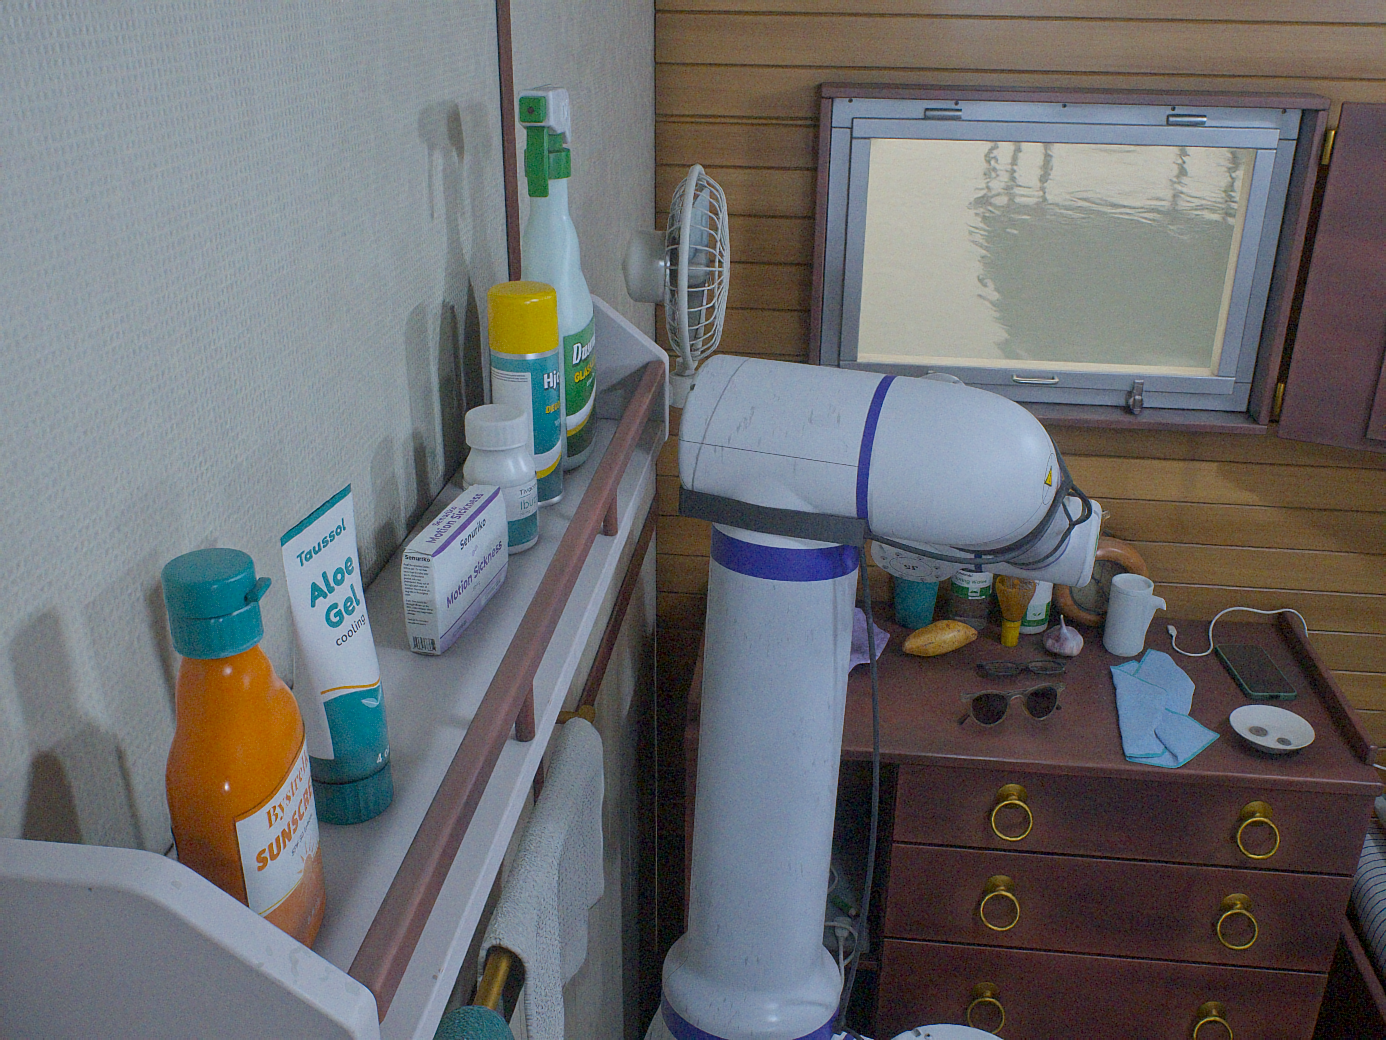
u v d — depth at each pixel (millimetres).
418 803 600
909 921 1888
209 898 404
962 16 1801
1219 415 1950
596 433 1027
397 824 585
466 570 741
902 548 936
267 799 460
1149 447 2011
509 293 856
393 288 823
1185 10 1762
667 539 2165
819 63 1841
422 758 633
